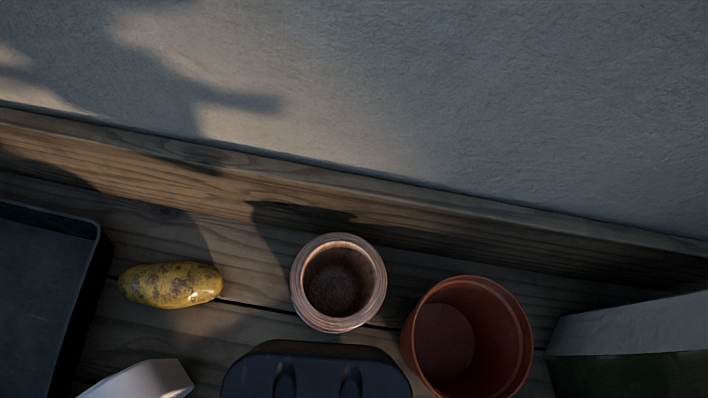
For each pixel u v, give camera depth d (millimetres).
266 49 203
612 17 152
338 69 209
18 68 245
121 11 188
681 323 256
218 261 397
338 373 90
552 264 404
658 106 195
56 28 204
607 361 312
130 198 404
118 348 347
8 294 343
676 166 244
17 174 398
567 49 172
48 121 286
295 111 253
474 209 310
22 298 345
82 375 331
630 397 286
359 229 385
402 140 267
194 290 354
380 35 183
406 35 181
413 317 312
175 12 185
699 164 236
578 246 341
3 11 192
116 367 340
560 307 431
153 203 407
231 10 180
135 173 331
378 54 195
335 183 301
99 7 186
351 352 100
